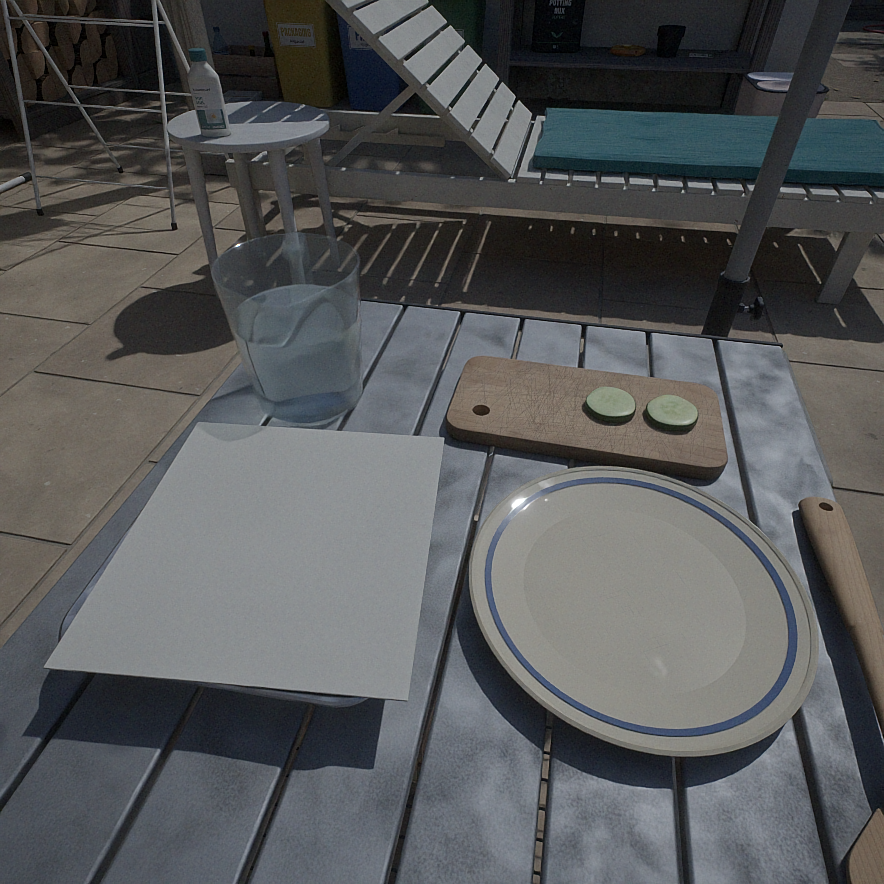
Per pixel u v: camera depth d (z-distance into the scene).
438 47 1.769
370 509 0.419
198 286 1.807
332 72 3.290
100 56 3.324
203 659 0.337
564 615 0.393
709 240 2.047
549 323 0.685
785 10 3.025
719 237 2.064
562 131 1.780
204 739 0.345
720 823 0.314
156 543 0.397
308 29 3.118
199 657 0.337
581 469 0.479
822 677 0.372
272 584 0.373
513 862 0.301
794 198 1.535
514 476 0.502
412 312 0.704
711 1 3.085
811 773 0.335
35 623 0.401
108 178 2.503
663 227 2.130
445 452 0.524
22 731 0.349
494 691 0.365
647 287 1.800
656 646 0.377
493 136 1.694
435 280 1.839
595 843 0.307
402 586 0.372
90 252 1.980
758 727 0.332
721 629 0.386
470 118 1.642
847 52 4.424
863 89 3.595
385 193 1.735
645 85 3.372
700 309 1.709
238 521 0.411
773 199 1.019
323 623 0.353
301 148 2.815
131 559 0.388
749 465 0.511
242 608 0.361
